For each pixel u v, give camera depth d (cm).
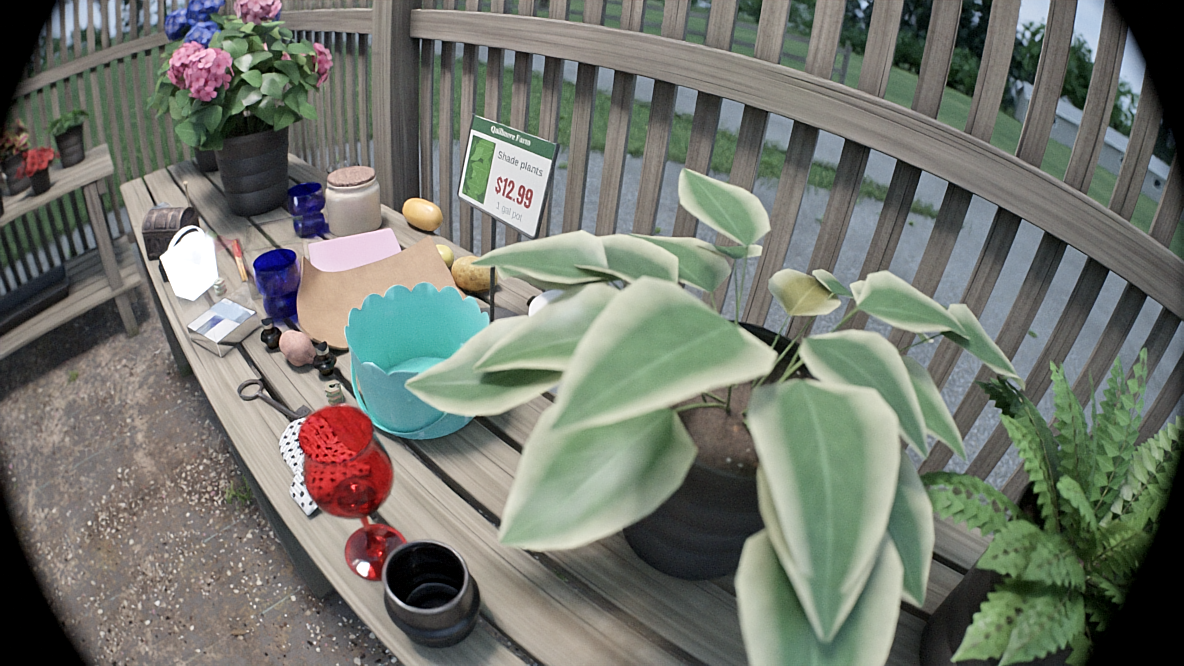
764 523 45.4
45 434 122.3
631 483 34.8
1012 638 21.5
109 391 149.3
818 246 77.5
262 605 104.7
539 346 43.4
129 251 188.7
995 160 52.1
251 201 111.5
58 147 138.2
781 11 65.7
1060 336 55.0
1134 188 40.5
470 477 62.6
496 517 58.9
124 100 181.7
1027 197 50.7
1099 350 50.7
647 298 36.9
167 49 111.7
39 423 124.9
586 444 37.2
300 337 72.4
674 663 44.9
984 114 53.1
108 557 97.9
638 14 80.2
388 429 66.0
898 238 68.5
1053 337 55.9
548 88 98.3
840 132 65.3
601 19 85.0
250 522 124.3
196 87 82.2
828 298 52.9
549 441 37.1
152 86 192.1
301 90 104.1
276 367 73.3
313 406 68.2
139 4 3109.8
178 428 145.0
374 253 97.8
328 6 136.0
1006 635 22.4
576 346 42.2
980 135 54.7
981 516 32.2
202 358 72.0
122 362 163.4
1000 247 58.2
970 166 54.9
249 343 76.8
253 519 125.4
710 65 73.3
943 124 55.9
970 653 22.9
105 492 114.9
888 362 37.1
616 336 34.1
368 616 45.3
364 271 94.5
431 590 48.3
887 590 26.1
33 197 121.3
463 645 44.6
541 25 88.9
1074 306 52.3
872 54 60.3
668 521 47.9
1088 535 26.8
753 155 78.6
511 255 52.3
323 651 99.2
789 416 31.8
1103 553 25.5
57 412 132.4
